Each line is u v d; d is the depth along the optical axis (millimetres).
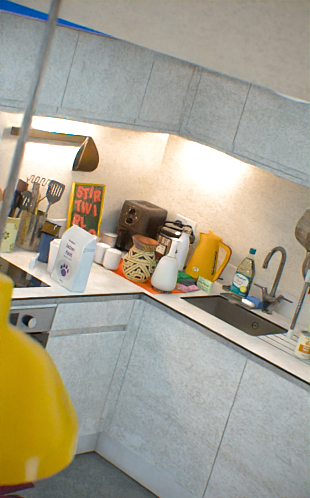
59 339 4426
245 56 1857
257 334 4888
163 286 4743
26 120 1239
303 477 4158
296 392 4181
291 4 1794
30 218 4792
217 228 5273
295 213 4961
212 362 4465
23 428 1227
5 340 1280
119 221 5331
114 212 5397
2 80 4057
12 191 1261
